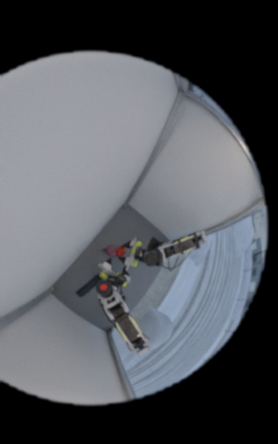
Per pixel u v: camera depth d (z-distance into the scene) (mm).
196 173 249
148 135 161
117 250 568
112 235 750
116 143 107
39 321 288
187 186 338
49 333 253
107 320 546
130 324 251
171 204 505
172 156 294
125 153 152
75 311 569
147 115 86
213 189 209
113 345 329
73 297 605
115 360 199
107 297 309
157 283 1413
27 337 163
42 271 228
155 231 767
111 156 125
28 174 55
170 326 789
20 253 105
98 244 728
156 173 438
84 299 603
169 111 107
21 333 162
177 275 1435
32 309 329
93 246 723
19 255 105
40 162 56
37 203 83
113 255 705
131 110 62
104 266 443
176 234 630
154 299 1317
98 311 573
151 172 458
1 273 87
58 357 142
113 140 97
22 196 64
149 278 648
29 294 265
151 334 809
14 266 107
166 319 958
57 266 338
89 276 657
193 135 132
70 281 642
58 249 223
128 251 715
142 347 180
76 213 174
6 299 132
